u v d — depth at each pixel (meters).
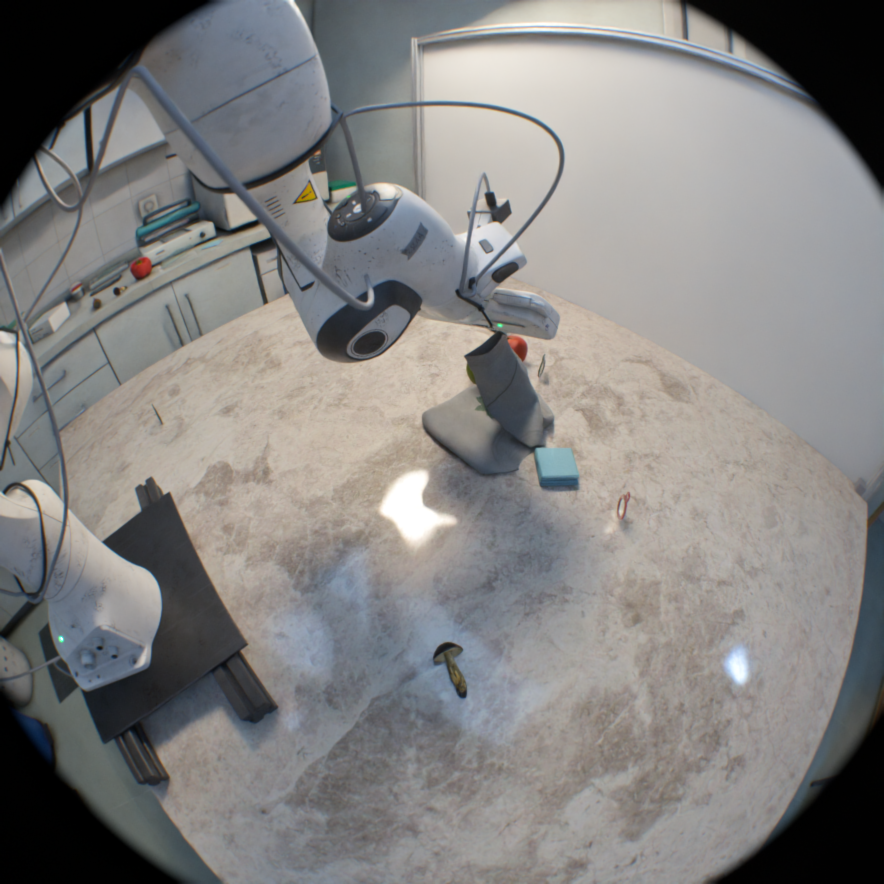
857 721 0.593
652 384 0.767
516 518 0.552
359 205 0.287
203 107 0.117
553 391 0.741
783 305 0.572
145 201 1.095
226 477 0.596
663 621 0.437
